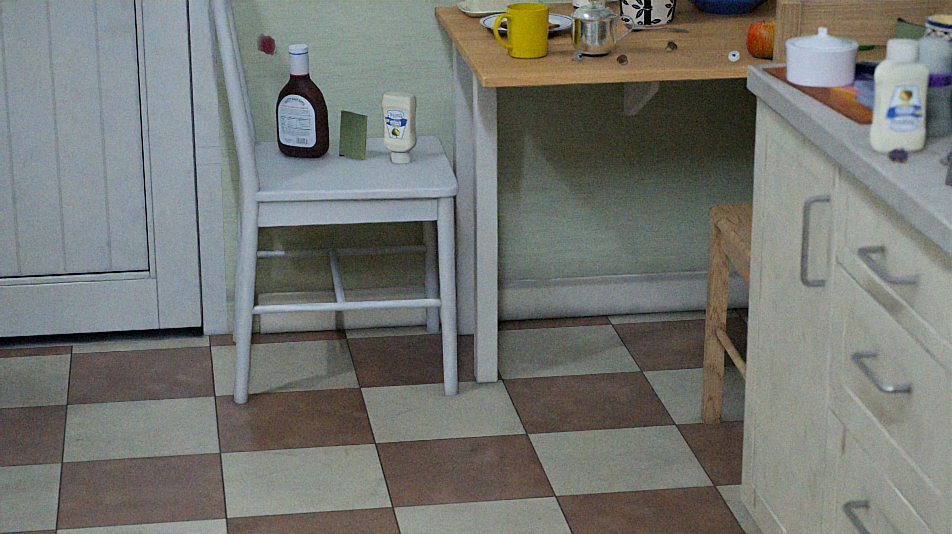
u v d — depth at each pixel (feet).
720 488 12.944
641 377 14.747
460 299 15.483
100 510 12.660
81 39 14.838
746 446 11.408
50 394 14.467
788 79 10.397
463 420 14.001
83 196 15.191
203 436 13.751
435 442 13.645
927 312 8.590
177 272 15.414
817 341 10.083
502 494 12.867
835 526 9.947
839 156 9.401
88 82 14.940
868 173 9.023
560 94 15.438
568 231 15.779
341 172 14.301
